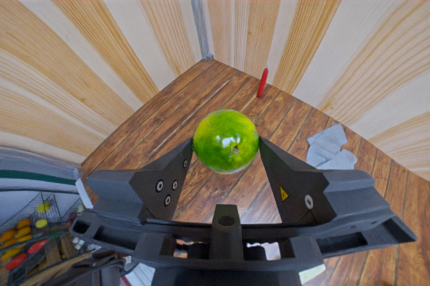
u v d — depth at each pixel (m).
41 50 0.207
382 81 0.238
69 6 0.202
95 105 0.379
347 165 0.339
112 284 0.169
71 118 0.336
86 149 0.427
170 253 0.051
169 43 0.456
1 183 0.500
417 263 0.220
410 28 0.162
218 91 0.521
